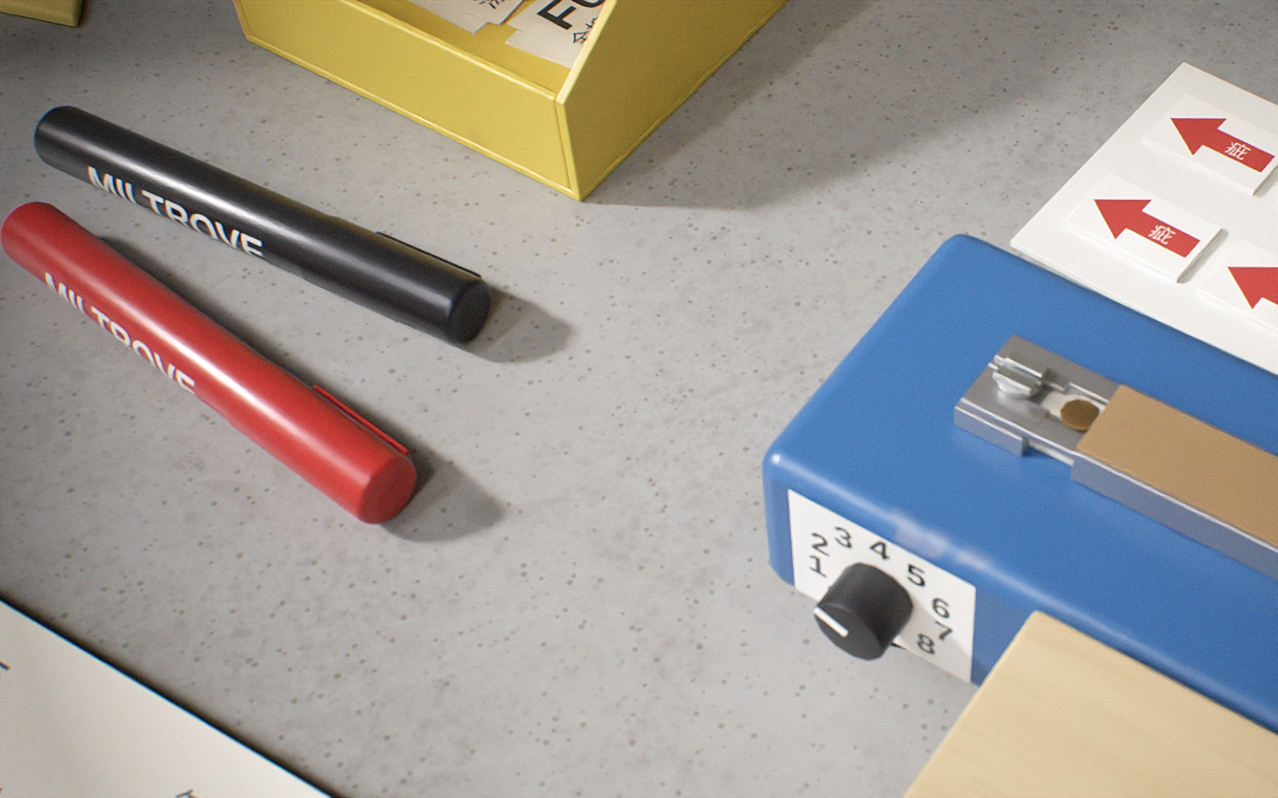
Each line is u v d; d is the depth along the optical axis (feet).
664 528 1.498
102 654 1.430
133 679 1.405
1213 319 1.620
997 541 1.282
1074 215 1.686
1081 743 1.152
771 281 1.657
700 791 1.359
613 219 1.702
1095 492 1.307
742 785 1.362
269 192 1.651
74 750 1.336
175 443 1.550
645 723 1.393
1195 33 1.852
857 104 1.792
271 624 1.445
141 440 1.552
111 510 1.510
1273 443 1.332
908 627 1.362
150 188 1.666
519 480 1.527
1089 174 1.726
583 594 1.461
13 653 1.384
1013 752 1.148
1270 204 1.702
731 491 1.520
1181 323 1.617
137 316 1.565
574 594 1.461
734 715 1.397
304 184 1.730
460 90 1.699
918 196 1.719
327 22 1.745
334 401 1.530
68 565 1.478
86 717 1.352
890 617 1.316
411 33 1.683
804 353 1.607
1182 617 1.245
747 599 1.458
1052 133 1.768
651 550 1.485
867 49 1.839
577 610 1.452
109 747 1.337
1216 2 1.880
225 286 1.655
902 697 1.405
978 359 1.379
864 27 1.859
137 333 1.563
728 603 1.456
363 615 1.450
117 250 1.681
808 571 1.388
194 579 1.470
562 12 1.852
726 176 1.735
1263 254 1.657
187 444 1.550
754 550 1.485
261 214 1.631
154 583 1.468
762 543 1.489
